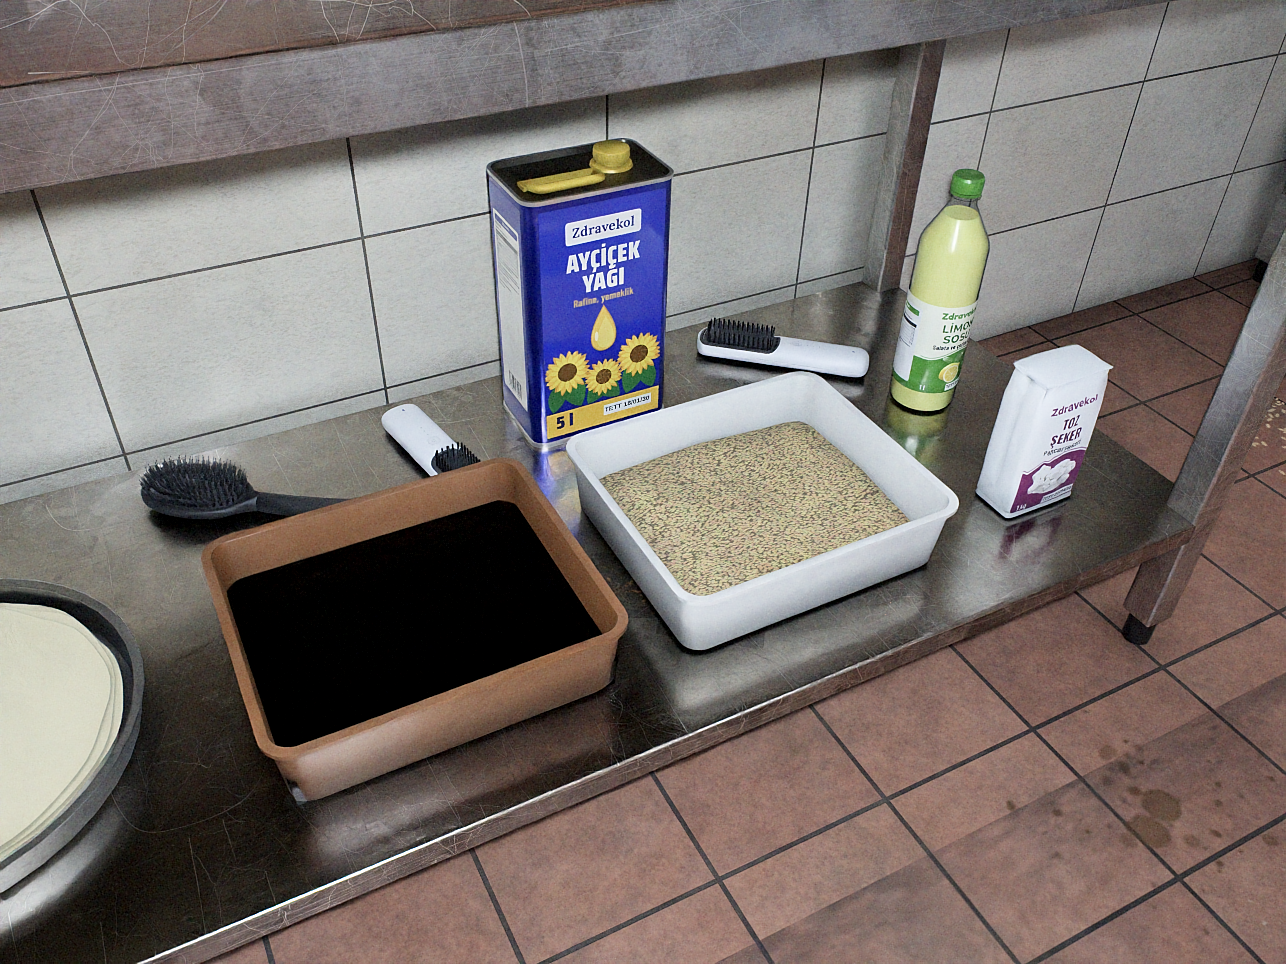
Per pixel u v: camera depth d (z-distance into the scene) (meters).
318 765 0.846
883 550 1.042
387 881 0.852
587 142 1.266
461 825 0.864
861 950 0.999
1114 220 1.804
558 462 1.225
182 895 0.814
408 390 1.349
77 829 0.845
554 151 1.154
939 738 1.186
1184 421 1.654
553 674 0.917
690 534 1.088
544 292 1.121
